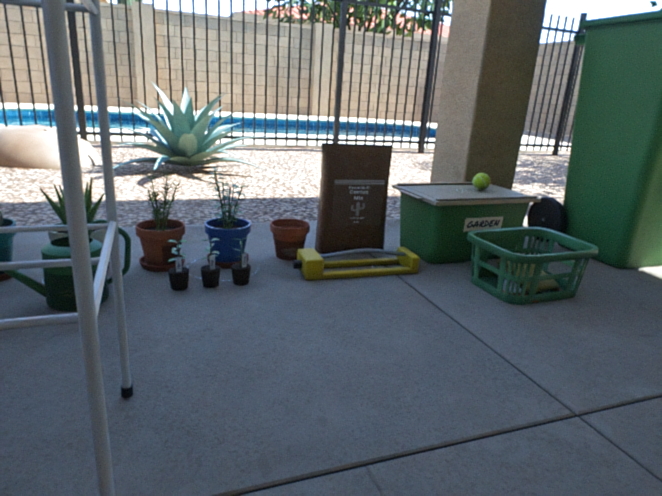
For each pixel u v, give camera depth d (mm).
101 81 719
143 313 1220
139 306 1257
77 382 929
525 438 854
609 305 1458
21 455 744
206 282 1390
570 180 1954
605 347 1199
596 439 863
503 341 1196
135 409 864
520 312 1369
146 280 1423
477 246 1505
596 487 753
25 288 1319
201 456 765
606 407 962
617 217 1771
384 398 941
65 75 383
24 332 1095
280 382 970
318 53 10335
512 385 1012
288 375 996
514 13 1898
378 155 1701
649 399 1004
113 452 761
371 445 812
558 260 1381
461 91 2052
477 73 1947
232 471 739
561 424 898
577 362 1120
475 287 1531
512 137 2085
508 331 1250
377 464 772
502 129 2054
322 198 1700
